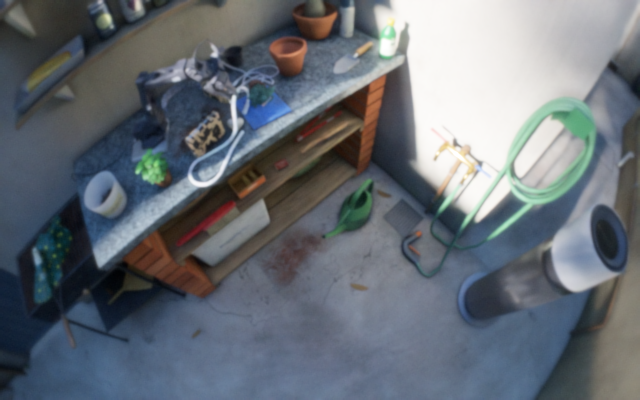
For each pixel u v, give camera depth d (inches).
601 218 23.69
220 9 36.13
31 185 27.79
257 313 54.47
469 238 61.96
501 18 26.44
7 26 13.38
